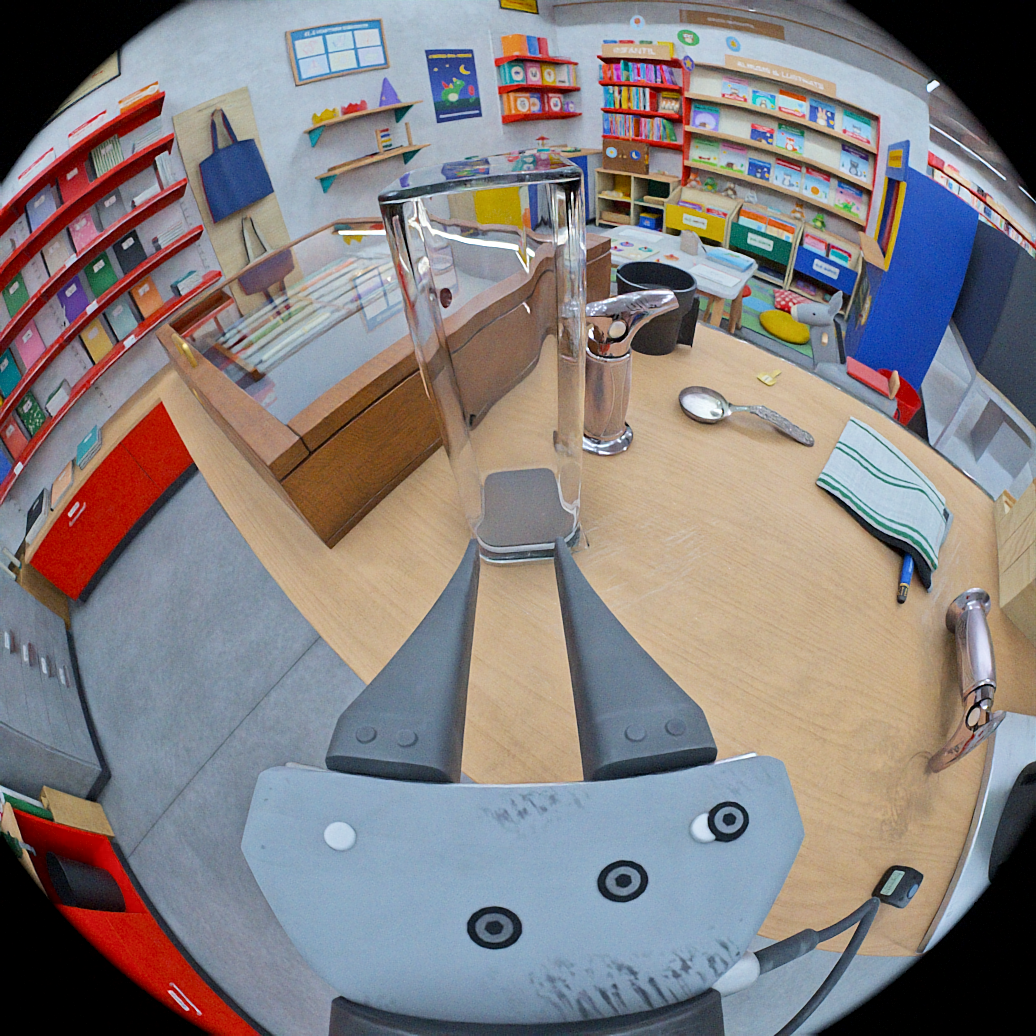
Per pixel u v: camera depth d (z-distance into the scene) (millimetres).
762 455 388
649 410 437
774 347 2033
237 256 1703
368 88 1540
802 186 2035
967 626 196
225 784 956
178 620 1338
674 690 87
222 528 1604
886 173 1024
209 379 374
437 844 53
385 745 75
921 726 198
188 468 1814
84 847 487
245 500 418
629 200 2976
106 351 1276
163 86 583
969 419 1309
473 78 1957
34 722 572
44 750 548
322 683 1185
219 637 1291
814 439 395
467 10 1377
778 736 234
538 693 281
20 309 617
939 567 278
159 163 872
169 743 1021
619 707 84
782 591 301
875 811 170
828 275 2124
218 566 1484
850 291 2071
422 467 417
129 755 958
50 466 1220
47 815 388
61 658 1027
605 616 115
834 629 273
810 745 223
